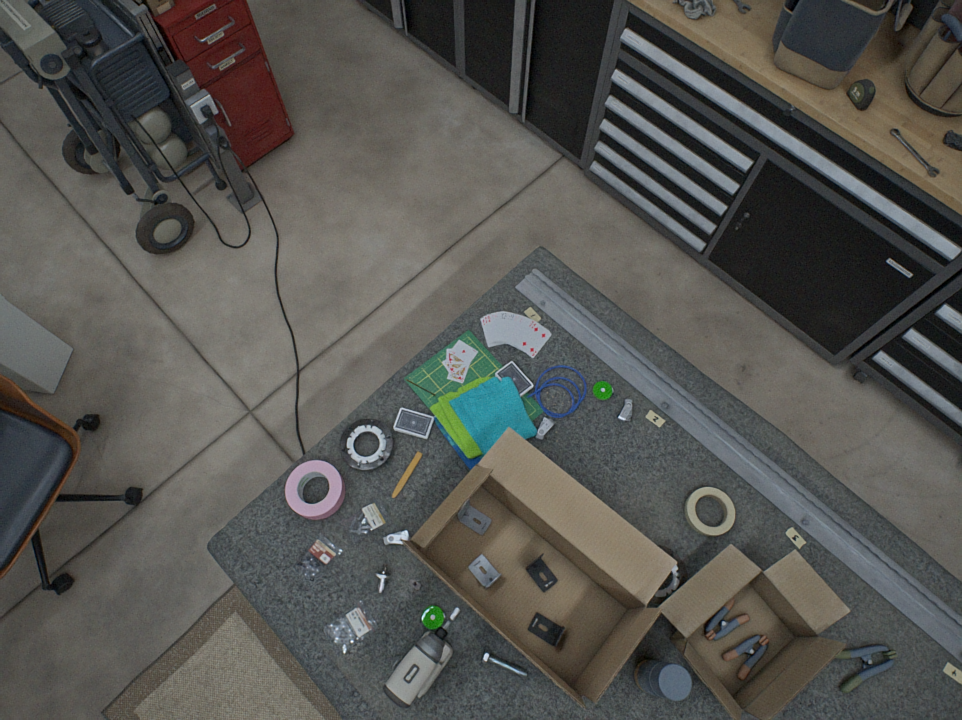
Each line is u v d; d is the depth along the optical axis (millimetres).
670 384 1622
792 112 1885
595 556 1281
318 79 3154
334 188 2875
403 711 1325
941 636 1375
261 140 2815
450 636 1384
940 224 1774
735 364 2516
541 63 2578
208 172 2917
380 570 1441
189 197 2859
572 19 2293
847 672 1351
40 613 2143
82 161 2813
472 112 3060
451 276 2684
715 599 1311
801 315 2433
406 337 2568
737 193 2272
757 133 2033
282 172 2914
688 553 1454
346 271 2696
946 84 1675
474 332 1687
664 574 1260
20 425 1896
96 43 2096
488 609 1403
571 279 1751
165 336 2573
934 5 1871
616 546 1284
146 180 2479
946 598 1410
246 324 2594
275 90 2699
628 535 1289
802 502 1487
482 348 1664
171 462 2359
